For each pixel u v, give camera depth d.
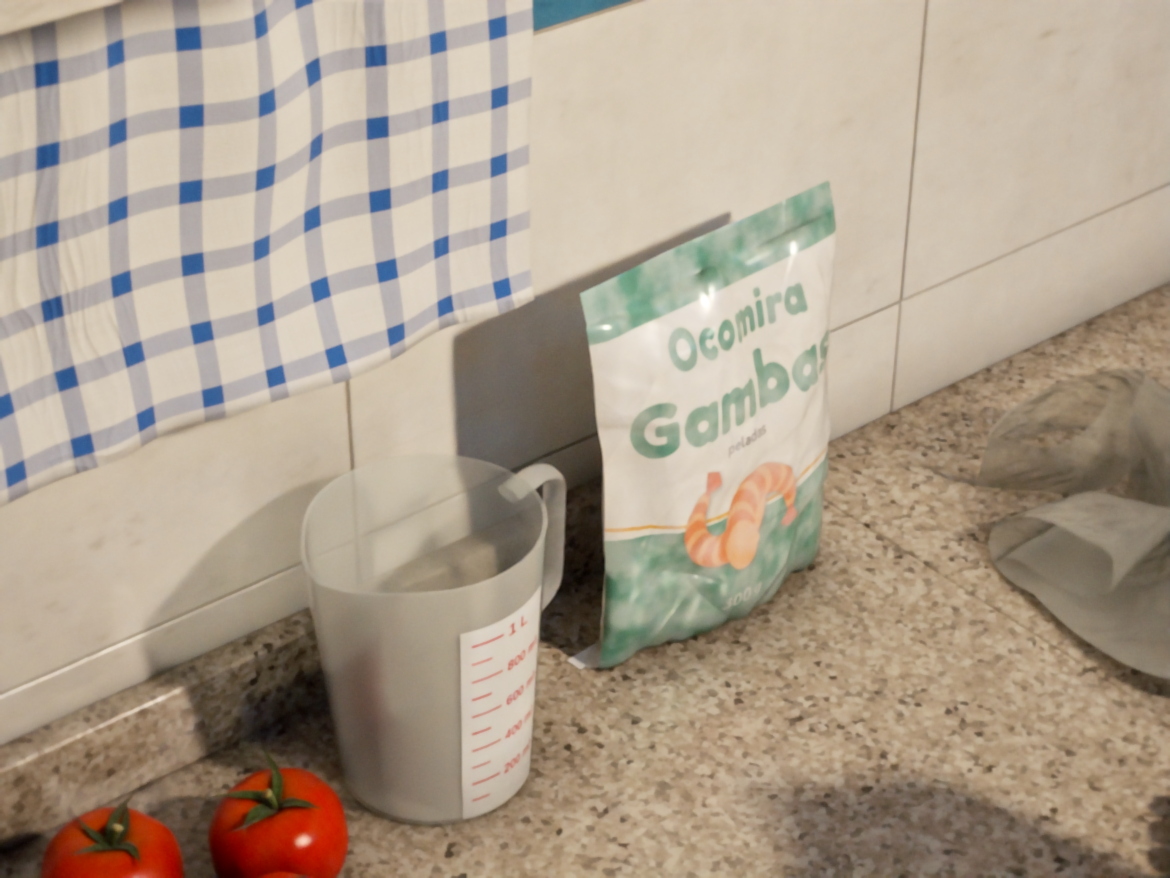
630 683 1.247
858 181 1.356
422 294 1.085
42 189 0.929
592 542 1.317
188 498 1.136
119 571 1.128
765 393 1.224
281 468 1.166
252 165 0.983
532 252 1.213
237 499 1.157
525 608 1.102
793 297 1.218
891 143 1.360
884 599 1.309
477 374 1.226
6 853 1.137
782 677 1.251
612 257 1.252
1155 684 1.246
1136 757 1.197
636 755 1.198
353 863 1.132
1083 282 1.550
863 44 1.307
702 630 1.274
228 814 1.093
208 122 0.963
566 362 1.265
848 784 1.180
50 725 1.140
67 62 0.908
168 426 1.026
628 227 1.250
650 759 1.195
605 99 1.198
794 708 1.229
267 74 0.968
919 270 1.430
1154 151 1.535
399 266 1.067
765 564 1.275
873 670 1.256
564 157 1.198
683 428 1.184
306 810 1.091
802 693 1.240
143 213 0.967
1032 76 1.417
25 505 1.076
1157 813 1.162
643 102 1.217
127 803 1.167
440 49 1.032
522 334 1.234
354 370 1.075
